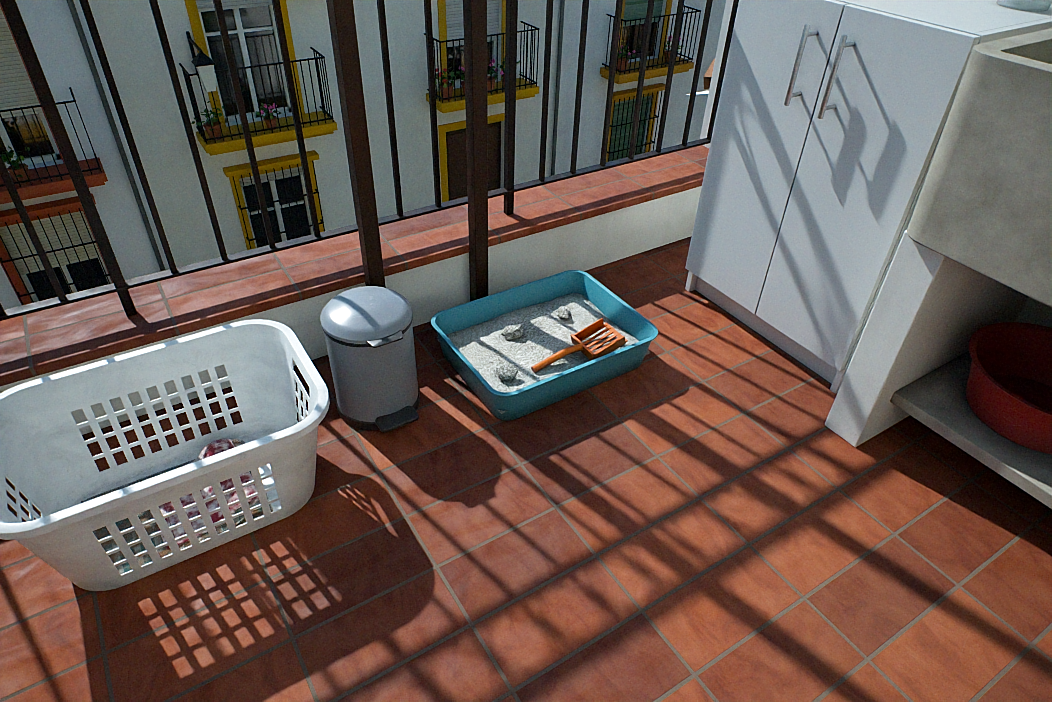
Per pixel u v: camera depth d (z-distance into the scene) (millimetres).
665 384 1776
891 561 1374
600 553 1368
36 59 1230
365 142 1512
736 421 1676
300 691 1140
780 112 1618
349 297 1519
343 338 1452
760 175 1725
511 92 1792
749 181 1761
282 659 1181
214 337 1453
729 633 1243
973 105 1139
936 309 1420
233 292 1657
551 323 1888
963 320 1545
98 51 1276
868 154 1467
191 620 1232
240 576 1304
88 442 1404
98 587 1255
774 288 1802
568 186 2174
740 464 1566
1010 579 1350
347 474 1508
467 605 1271
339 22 1349
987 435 1449
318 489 1473
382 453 1560
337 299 1526
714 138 1814
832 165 1547
